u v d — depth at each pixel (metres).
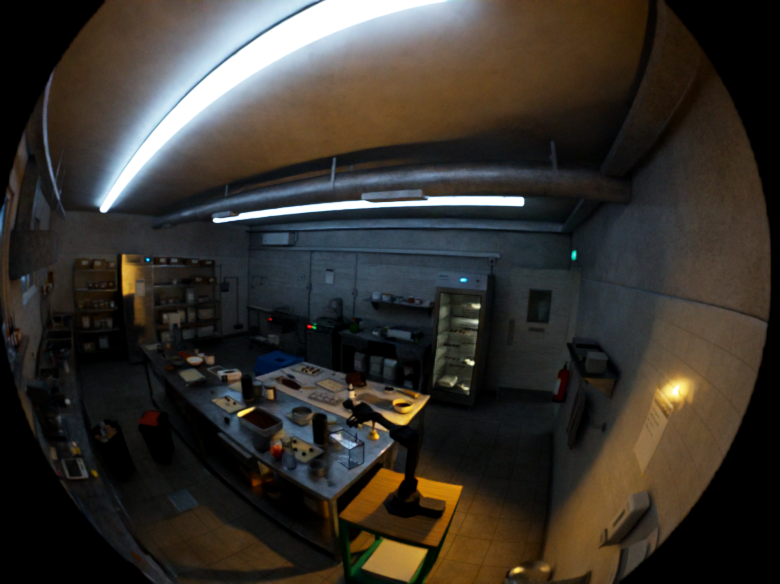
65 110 0.455
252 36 0.668
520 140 1.471
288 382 2.567
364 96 1.182
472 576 1.014
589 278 2.437
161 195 2.945
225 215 2.842
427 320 4.898
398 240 5.146
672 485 0.245
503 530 1.478
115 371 3.119
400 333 4.489
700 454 0.184
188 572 0.564
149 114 0.995
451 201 3.126
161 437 1.774
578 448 1.548
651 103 0.479
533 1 0.439
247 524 1.414
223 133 1.478
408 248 5.060
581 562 0.452
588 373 1.316
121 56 0.442
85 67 0.315
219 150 1.757
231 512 1.492
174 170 2.047
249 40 0.687
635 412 0.809
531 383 3.939
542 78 0.829
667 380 0.596
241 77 0.833
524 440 2.897
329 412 2.091
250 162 2.104
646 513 0.288
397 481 1.286
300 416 1.891
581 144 1.304
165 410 2.459
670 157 0.612
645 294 0.979
